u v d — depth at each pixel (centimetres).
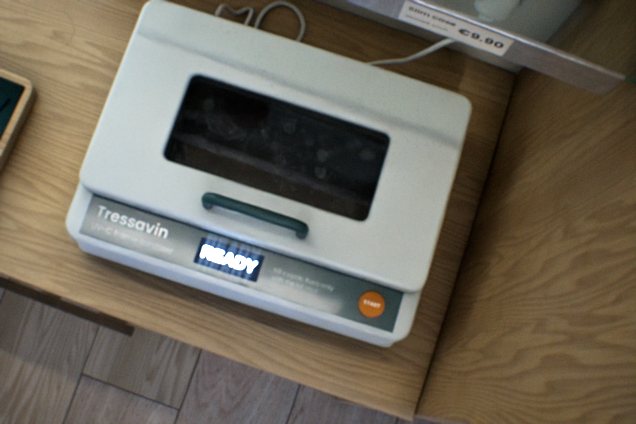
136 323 86.6
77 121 90.6
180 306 87.3
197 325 87.0
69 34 92.7
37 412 155.1
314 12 95.4
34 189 88.7
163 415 156.9
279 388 159.6
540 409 51.7
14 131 87.6
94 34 92.9
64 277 87.0
